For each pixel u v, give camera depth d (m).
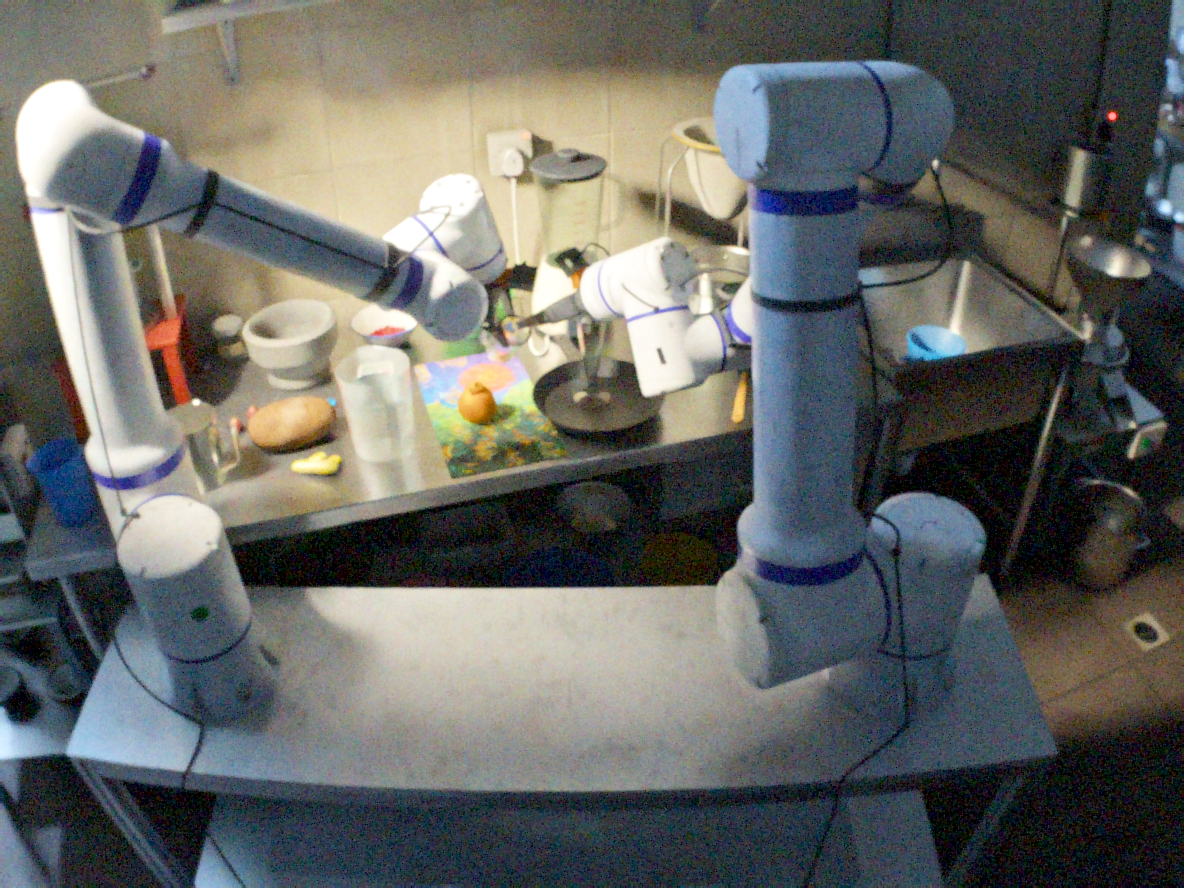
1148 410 2.350
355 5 1.633
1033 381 2.016
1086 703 2.066
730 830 1.594
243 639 1.252
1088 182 2.148
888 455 1.953
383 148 1.823
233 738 1.235
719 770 1.203
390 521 2.376
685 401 1.745
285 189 1.807
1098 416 2.326
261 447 1.601
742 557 1.109
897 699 1.239
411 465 1.594
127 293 1.129
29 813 1.784
